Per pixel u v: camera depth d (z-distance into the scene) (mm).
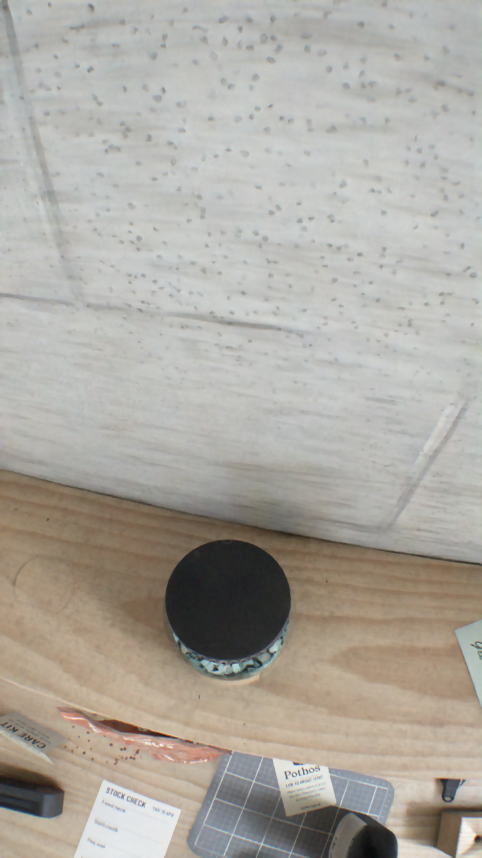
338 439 293
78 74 143
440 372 227
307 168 160
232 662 259
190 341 250
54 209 196
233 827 626
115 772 679
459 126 132
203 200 180
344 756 316
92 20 125
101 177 179
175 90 144
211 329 239
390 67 123
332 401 264
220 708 341
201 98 145
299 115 144
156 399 301
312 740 325
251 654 249
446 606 382
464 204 155
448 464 288
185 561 280
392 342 219
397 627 374
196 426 316
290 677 354
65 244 212
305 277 201
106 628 377
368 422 272
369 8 109
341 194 165
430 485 313
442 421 256
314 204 171
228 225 187
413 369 230
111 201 188
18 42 133
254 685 351
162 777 677
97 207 192
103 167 175
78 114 156
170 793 662
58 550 416
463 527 352
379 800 643
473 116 128
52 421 356
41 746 647
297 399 270
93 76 143
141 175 175
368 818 582
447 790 631
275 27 120
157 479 396
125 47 133
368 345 224
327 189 165
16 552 414
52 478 451
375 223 172
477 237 164
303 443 305
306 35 121
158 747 527
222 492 388
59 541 421
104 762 689
